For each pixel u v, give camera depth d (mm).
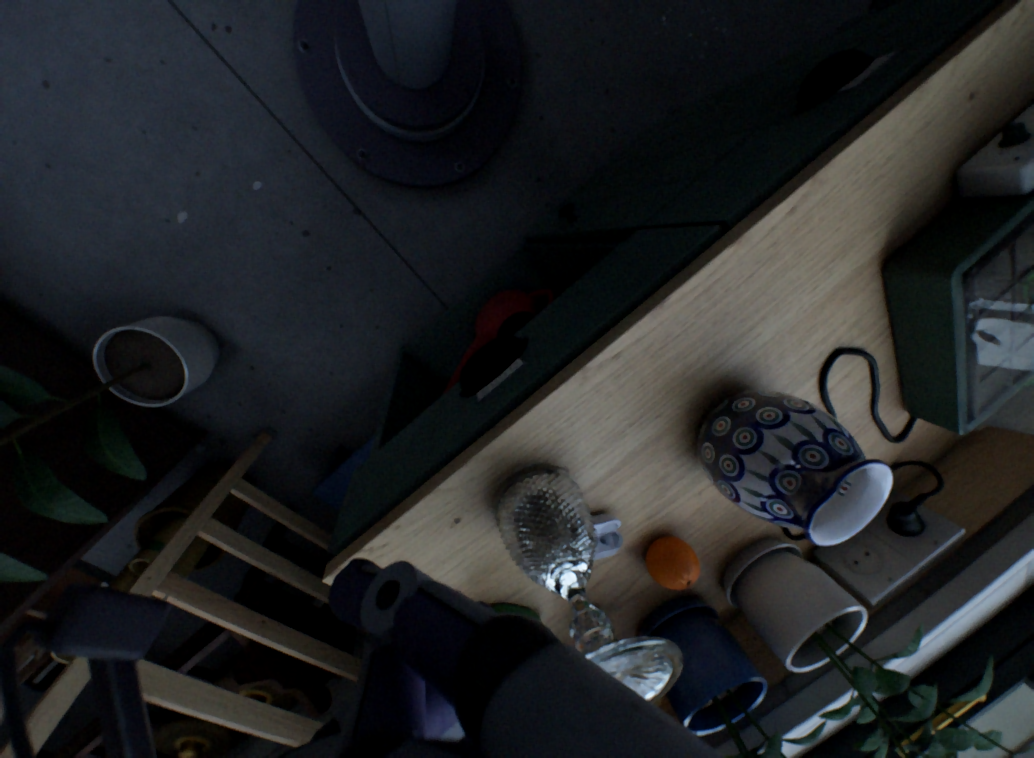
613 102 972
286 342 1036
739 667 381
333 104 811
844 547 471
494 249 1060
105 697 94
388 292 1044
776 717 417
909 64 288
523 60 892
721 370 336
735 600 479
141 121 775
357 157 862
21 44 670
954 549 418
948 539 406
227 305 965
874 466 245
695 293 299
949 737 252
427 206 979
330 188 914
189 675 815
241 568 1299
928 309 310
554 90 932
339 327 1052
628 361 311
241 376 1044
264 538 1271
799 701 414
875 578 428
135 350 801
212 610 671
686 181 443
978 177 289
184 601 643
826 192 288
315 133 861
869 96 295
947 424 373
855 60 338
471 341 1070
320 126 858
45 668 1285
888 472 249
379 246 992
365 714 70
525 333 426
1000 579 372
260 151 851
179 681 556
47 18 665
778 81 501
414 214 979
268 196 890
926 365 350
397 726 67
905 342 354
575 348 324
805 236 300
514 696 57
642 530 400
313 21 743
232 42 758
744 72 1007
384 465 418
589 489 358
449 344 1059
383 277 1025
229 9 734
